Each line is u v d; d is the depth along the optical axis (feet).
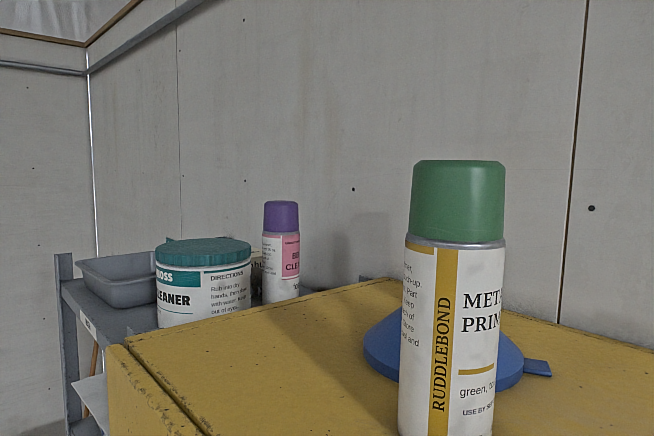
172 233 5.020
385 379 1.292
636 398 1.210
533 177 1.827
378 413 1.114
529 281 1.872
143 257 3.248
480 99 1.984
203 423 1.062
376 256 2.558
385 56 2.395
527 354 1.483
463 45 2.030
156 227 5.420
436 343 0.901
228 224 3.952
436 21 2.131
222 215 4.030
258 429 1.038
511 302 1.941
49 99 7.192
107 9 7.736
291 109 3.093
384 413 1.115
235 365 1.364
